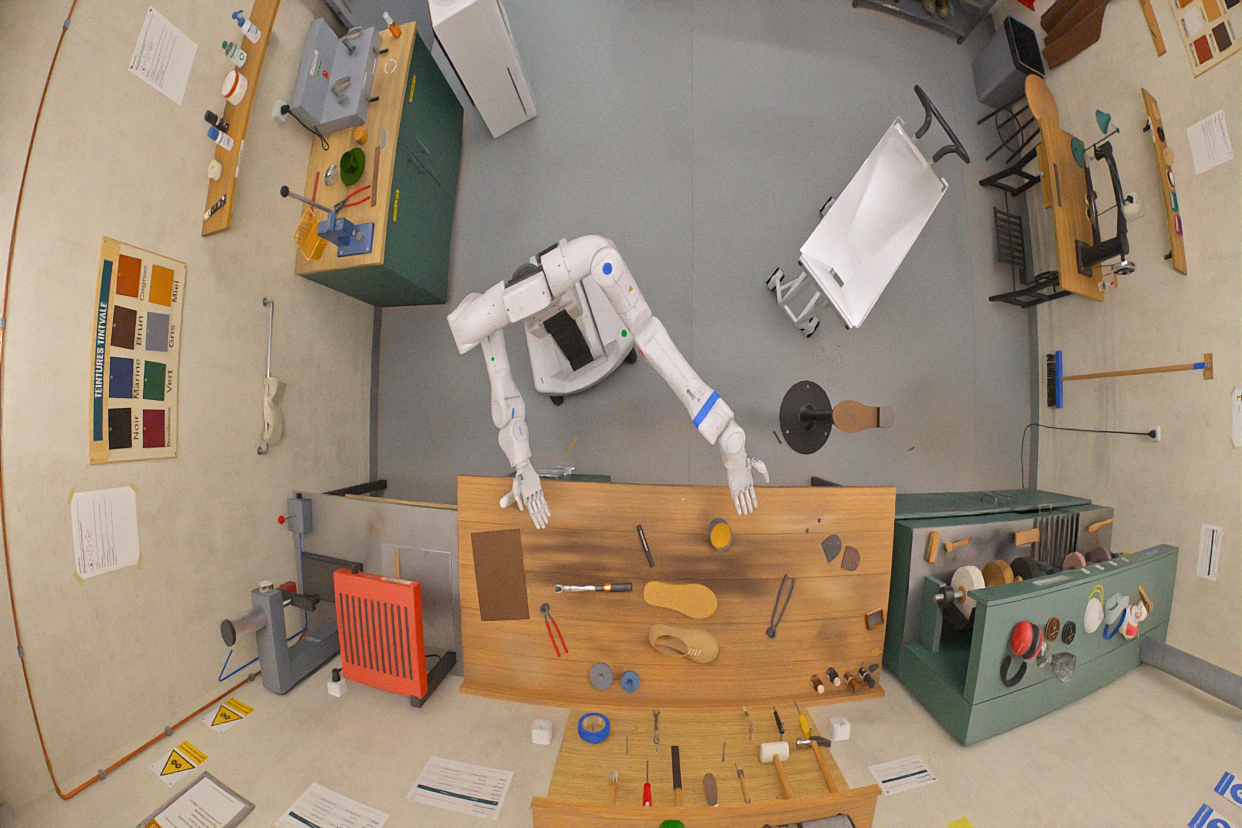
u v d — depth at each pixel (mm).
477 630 1721
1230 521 893
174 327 1047
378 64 1761
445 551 1781
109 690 633
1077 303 2113
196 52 915
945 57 2621
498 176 2621
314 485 1986
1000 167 2621
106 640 663
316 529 1781
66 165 448
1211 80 735
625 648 1721
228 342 1359
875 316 2621
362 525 1781
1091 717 1110
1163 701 940
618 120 2621
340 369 2213
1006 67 2208
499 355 1560
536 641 1721
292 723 1195
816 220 2621
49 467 489
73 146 460
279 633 1318
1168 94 1080
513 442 1513
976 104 2621
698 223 2621
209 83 1027
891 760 1280
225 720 1043
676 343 2621
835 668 1721
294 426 1827
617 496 1721
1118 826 619
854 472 2621
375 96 1761
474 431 2621
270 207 1538
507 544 1718
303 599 1476
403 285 2136
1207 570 1019
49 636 412
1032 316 2577
